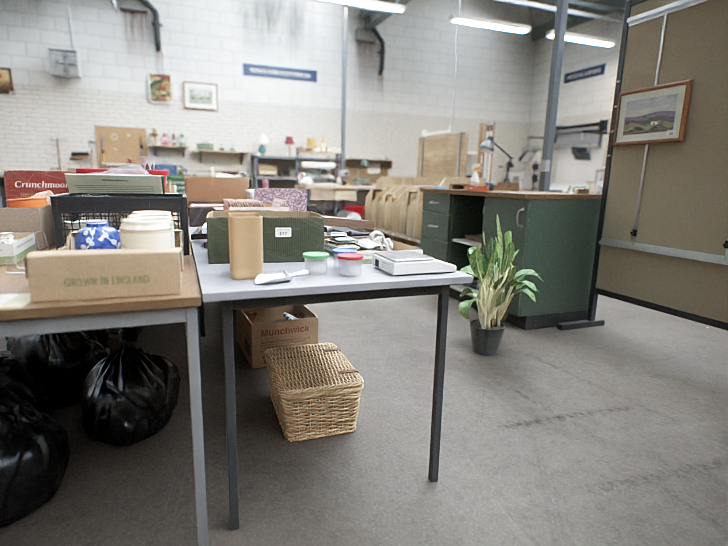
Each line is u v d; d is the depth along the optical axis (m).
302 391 1.698
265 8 9.021
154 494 1.454
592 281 3.193
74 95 8.207
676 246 2.647
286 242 1.515
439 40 10.410
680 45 2.571
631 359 2.652
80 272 1.015
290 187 9.864
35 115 8.063
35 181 2.123
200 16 8.659
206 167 9.200
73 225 1.513
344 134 7.416
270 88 9.337
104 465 1.593
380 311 3.502
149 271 1.062
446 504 1.435
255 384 2.232
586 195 3.084
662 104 2.654
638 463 1.668
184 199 1.586
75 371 1.964
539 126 11.311
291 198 2.626
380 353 2.661
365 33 9.688
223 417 1.923
